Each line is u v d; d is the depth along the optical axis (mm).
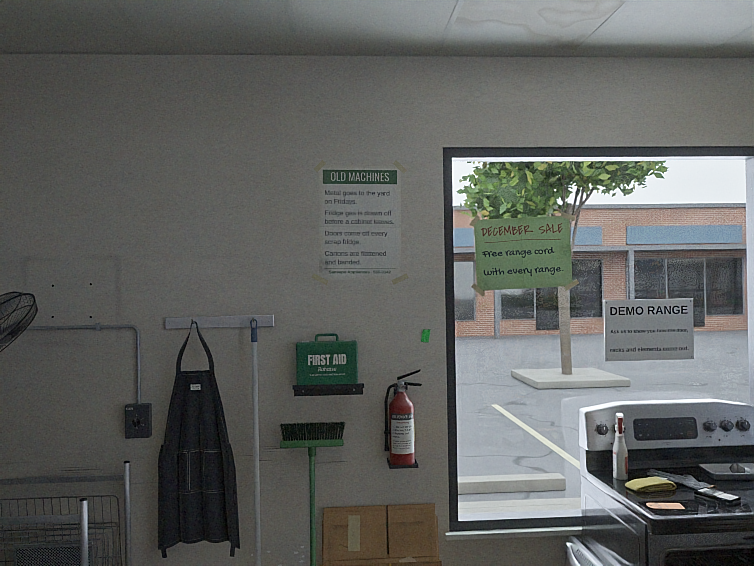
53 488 2801
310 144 2875
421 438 2905
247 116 2857
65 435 2804
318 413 2875
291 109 2870
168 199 2835
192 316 2840
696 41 2795
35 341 2797
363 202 2889
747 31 2686
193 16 2452
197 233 2842
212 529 2766
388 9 2416
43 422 2799
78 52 2790
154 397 2829
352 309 2886
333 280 2880
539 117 2942
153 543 2828
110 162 2819
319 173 2876
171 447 2757
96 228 2815
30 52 2779
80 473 2808
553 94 2946
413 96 2905
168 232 2834
